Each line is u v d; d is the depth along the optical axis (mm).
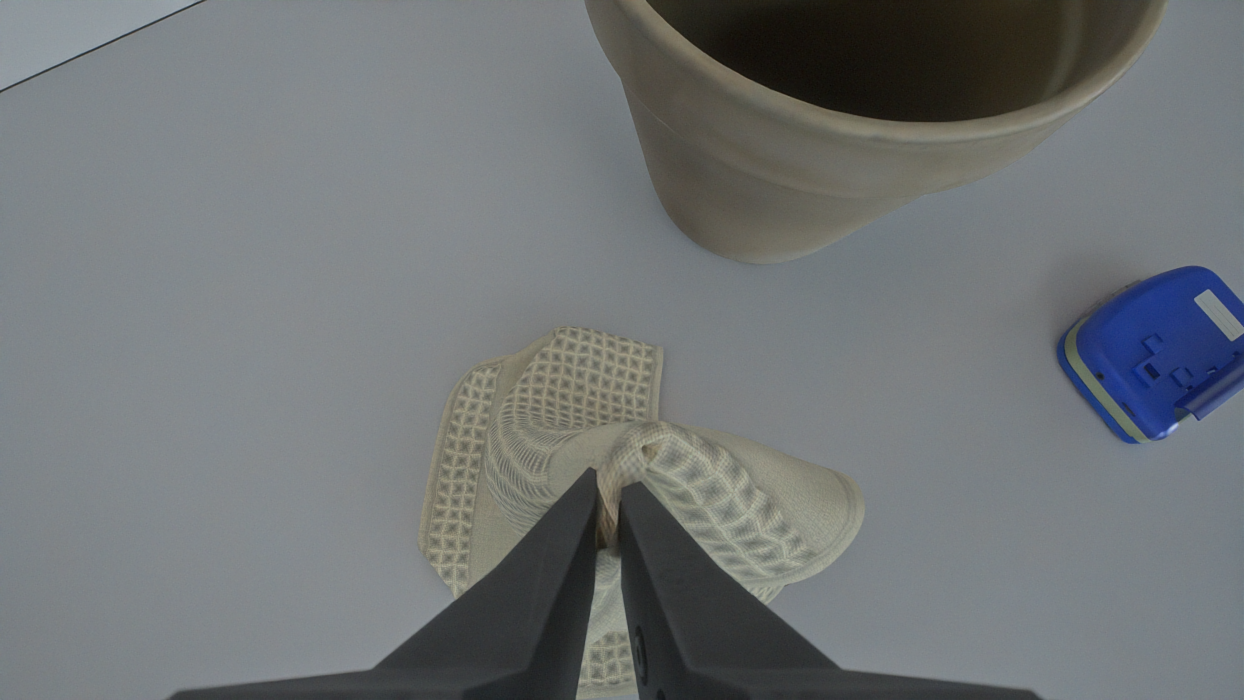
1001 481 406
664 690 80
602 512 111
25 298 414
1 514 374
